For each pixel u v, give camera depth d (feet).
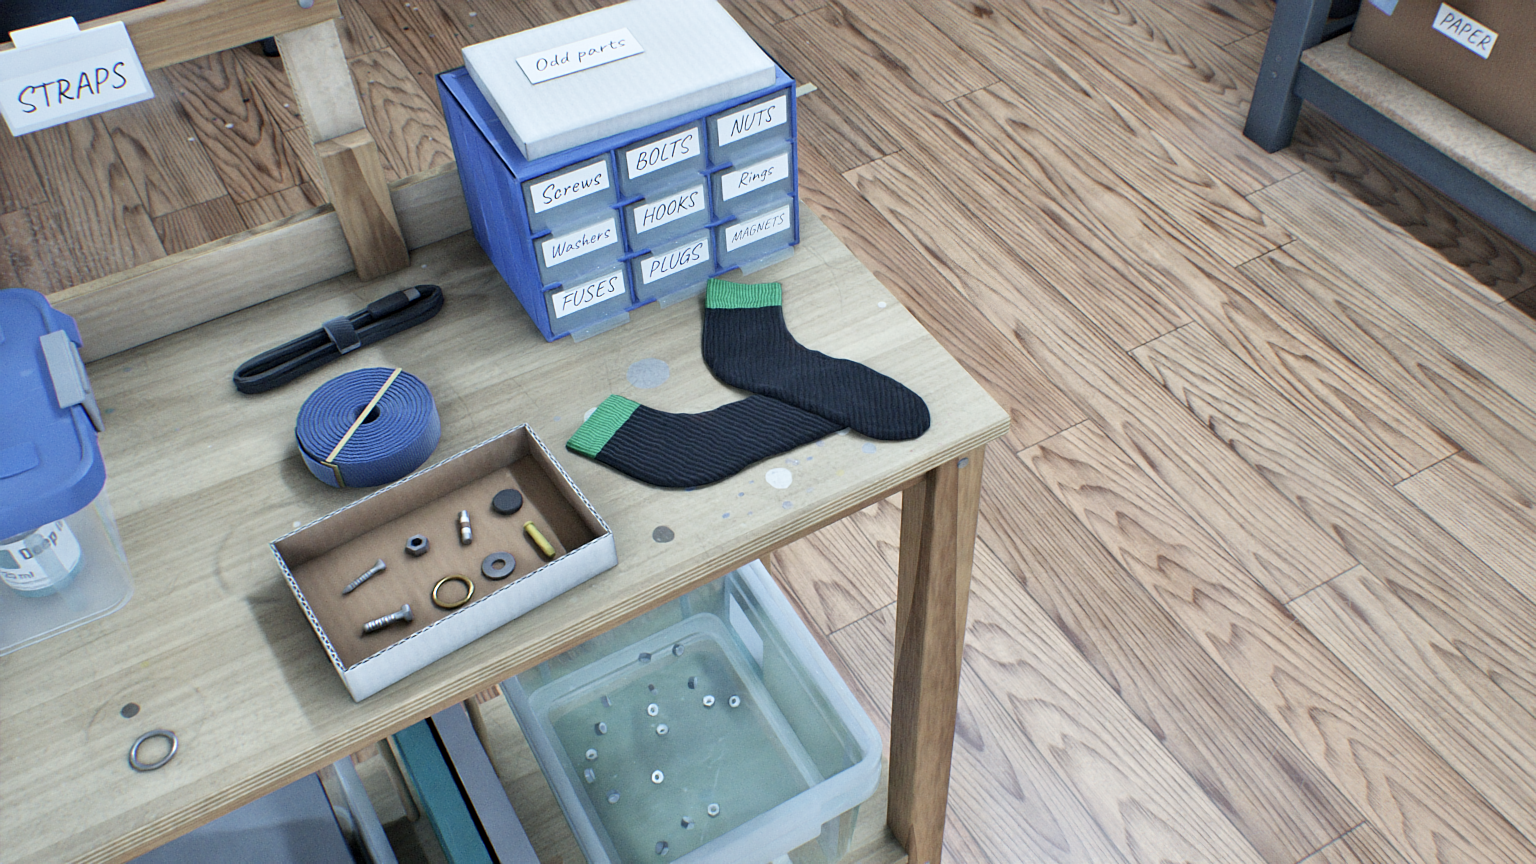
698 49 3.416
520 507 3.168
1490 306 7.350
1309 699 5.845
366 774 5.093
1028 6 9.358
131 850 2.842
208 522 3.187
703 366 3.478
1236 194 8.013
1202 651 6.007
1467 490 6.553
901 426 3.302
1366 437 6.782
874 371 3.409
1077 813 5.529
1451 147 7.164
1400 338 7.216
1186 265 7.631
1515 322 7.268
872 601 6.216
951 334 7.330
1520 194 6.930
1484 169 7.048
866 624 6.136
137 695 2.892
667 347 3.526
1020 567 6.320
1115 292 7.507
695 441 3.288
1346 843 5.431
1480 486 6.567
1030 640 6.061
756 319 3.562
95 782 2.765
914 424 3.306
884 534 6.463
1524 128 7.091
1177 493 6.582
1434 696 5.844
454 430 3.355
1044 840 5.458
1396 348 7.170
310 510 3.202
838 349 3.505
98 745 2.819
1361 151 8.231
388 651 2.818
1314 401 6.946
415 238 3.775
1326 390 6.992
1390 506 6.502
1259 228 7.813
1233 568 6.290
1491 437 6.762
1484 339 7.194
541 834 4.918
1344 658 5.971
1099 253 7.718
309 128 3.427
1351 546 6.357
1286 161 8.194
